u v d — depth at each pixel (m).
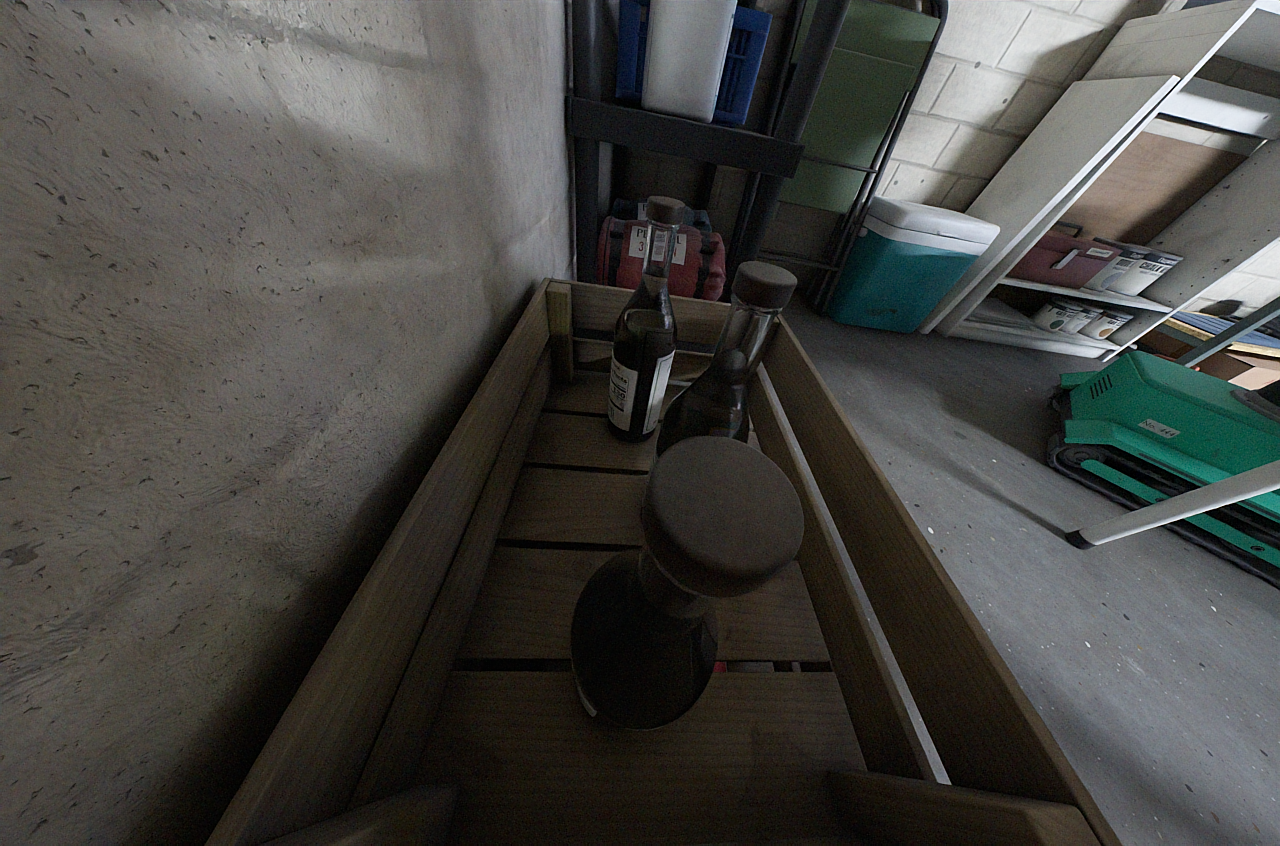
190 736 0.114
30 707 0.080
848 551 0.275
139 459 0.094
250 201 0.113
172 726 0.109
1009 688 0.162
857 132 0.980
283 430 0.133
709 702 0.259
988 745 0.167
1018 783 0.154
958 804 0.154
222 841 0.099
